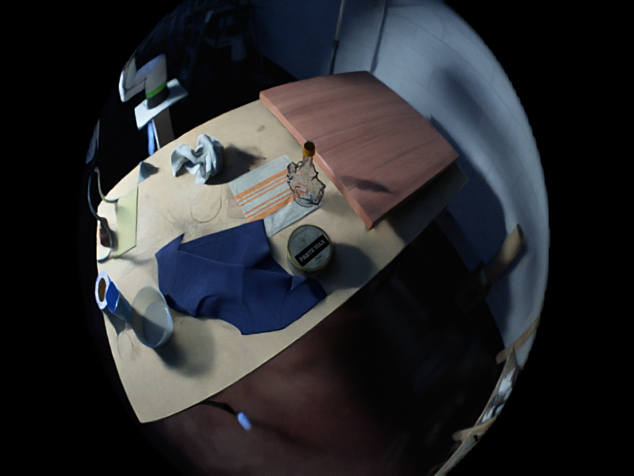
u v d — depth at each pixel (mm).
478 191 1240
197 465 756
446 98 1169
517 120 675
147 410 335
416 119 875
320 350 1270
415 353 1306
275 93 807
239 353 478
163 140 1005
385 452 982
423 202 760
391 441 1021
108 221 556
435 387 1196
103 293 438
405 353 1303
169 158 713
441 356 1301
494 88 757
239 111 865
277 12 2059
